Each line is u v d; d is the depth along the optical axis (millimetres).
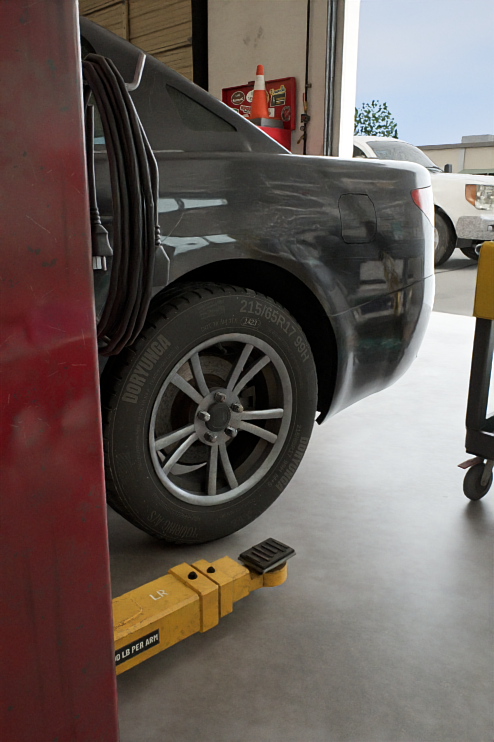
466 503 1968
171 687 1220
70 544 708
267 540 1541
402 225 1935
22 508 657
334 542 1740
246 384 1802
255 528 1812
